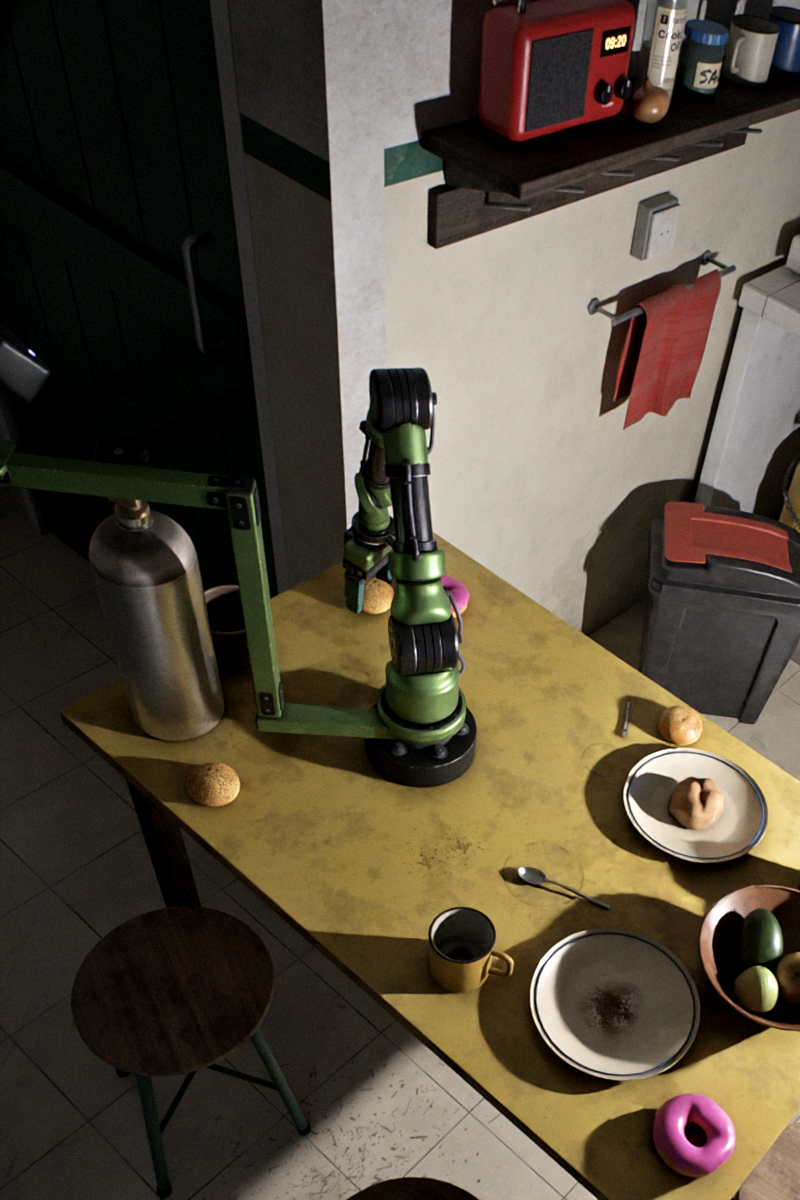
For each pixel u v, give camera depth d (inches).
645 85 64.19
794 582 96.78
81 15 64.34
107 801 94.16
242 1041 63.84
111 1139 76.32
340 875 58.04
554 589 104.63
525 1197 78.15
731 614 100.34
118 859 90.68
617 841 62.32
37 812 92.38
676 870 61.65
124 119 67.23
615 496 103.06
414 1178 60.17
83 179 73.73
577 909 58.97
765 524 100.59
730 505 118.17
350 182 58.63
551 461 90.71
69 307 84.75
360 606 70.06
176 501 48.23
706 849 62.44
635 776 64.73
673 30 64.36
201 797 58.81
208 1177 75.69
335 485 73.41
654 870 61.41
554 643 72.03
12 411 102.83
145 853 91.44
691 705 110.99
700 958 54.60
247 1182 75.88
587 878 60.37
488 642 71.13
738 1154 51.56
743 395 104.53
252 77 57.06
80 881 88.83
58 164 74.65
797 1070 54.84
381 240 62.66
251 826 59.16
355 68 54.79
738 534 98.95
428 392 51.65
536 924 57.96
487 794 63.07
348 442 70.45
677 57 65.97
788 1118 53.12
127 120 67.09
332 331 64.51
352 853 59.04
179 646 56.67
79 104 69.32
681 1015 55.23
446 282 68.75
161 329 78.09
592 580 109.85
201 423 81.73
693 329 89.35
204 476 48.20
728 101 70.63
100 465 47.59
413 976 54.90
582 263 78.28
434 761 61.58
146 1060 61.96
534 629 72.60
